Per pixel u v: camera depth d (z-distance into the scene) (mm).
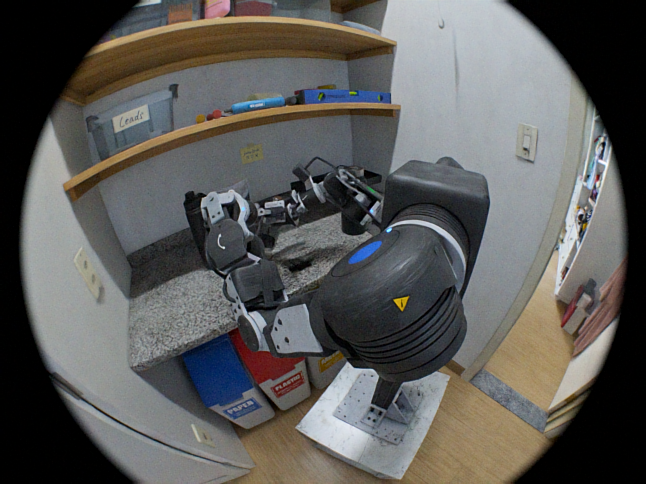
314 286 664
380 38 638
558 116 352
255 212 473
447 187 211
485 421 790
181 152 733
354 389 732
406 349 137
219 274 345
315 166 1134
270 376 810
